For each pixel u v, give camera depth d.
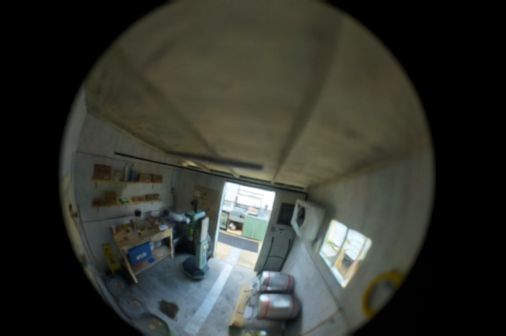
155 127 0.747
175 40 0.101
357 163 0.561
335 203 0.911
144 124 0.684
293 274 1.200
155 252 1.301
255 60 0.210
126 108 0.391
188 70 0.247
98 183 0.468
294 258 1.456
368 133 0.279
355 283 0.212
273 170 1.413
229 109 0.479
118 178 0.775
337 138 0.440
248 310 0.698
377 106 0.138
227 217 3.669
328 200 1.072
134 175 1.162
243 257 2.396
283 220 1.892
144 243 0.902
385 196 0.286
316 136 0.503
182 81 0.299
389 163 0.274
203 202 2.156
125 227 0.811
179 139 0.990
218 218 2.121
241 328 0.412
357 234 0.471
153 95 0.306
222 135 0.774
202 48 0.162
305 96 0.297
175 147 1.310
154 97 0.318
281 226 1.898
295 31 0.082
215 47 0.165
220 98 0.409
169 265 1.333
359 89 0.145
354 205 0.604
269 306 0.575
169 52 0.141
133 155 1.089
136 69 0.133
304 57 0.154
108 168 0.581
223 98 0.407
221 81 0.312
